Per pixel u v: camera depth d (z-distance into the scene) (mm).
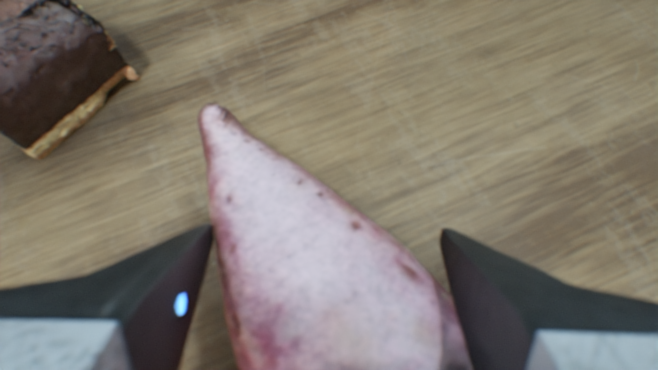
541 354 73
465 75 221
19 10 184
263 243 123
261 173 135
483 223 190
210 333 177
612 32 228
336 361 106
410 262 127
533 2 238
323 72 226
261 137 212
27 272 190
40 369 67
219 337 176
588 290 91
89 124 219
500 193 195
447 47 229
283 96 221
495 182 198
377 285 113
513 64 223
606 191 194
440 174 200
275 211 126
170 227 196
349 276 114
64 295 86
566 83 217
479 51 227
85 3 252
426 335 108
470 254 112
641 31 227
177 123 217
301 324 111
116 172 208
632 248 183
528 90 216
